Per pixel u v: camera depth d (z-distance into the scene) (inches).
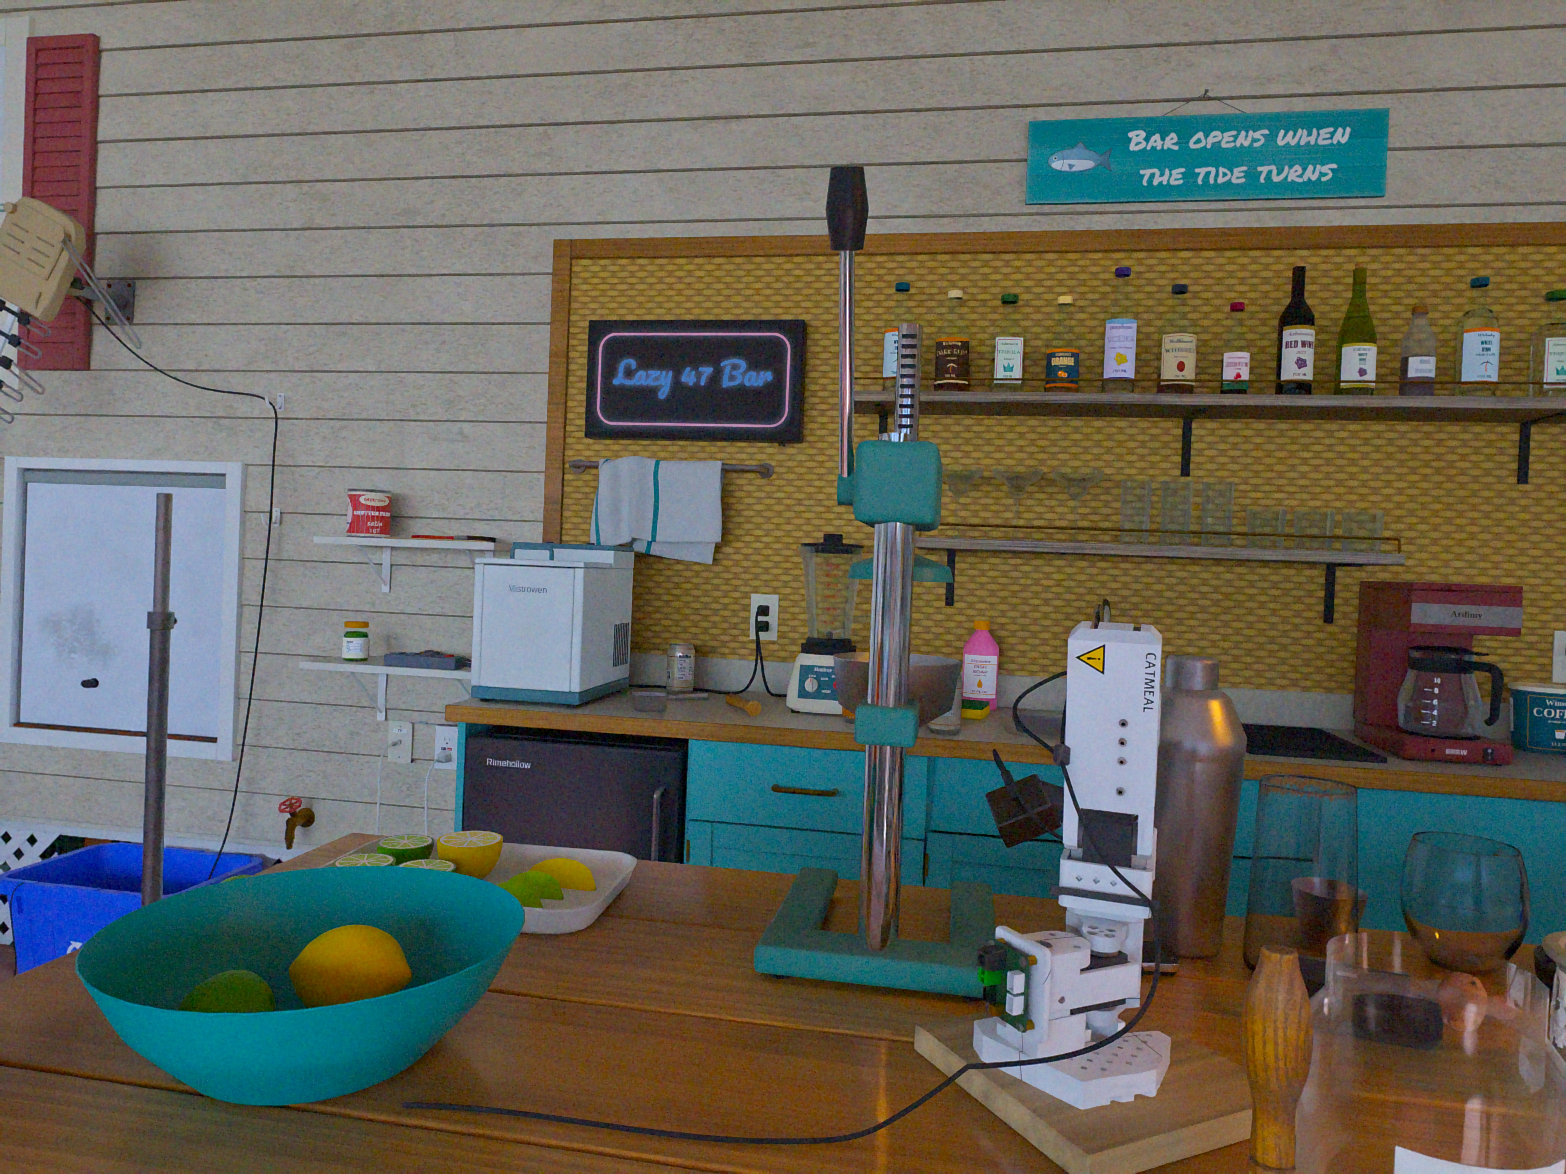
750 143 101.82
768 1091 22.88
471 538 103.23
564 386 103.94
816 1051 24.87
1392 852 71.89
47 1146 19.72
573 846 82.59
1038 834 28.56
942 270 97.59
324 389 110.36
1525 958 33.22
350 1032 20.20
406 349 108.59
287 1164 19.46
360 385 109.64
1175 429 93.93
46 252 101.42
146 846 90.11
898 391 32.08
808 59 100.54
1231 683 93.22
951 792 78.01
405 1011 20.79
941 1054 24.04
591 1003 27.20
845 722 83.25
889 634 28.53
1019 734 80.06
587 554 91.90
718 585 101.70
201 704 113.44
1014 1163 20.47
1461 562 89.77
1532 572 88.78
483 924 26.71
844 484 31.23
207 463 112.01
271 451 111.40
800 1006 27.37
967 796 77.80
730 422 99.34
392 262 108.72
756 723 80.83
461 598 107.58
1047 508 96.01
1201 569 93.61
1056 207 96.46
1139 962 24.41
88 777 115.71
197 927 25.59
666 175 103.54
